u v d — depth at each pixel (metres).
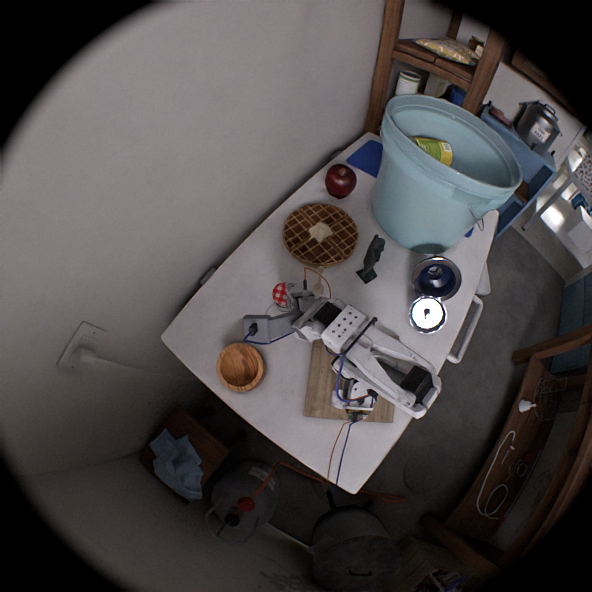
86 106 0.160
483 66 0.329
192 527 0.663
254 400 0.479
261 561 0.675
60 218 0.228
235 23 0.212
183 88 0.258
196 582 0.387
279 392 0.484
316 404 0.462
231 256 0.583
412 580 0.601
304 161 0.689
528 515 0.646
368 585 0.527
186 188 0.415
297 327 0.339
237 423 1.232
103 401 0.516
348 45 0.417
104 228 0.311
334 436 0.455
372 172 0.671
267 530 0.958
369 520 0.781
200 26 0.182
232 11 0.186
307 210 0.603
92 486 0.477
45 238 0.219
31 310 0.240
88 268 0.321
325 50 0.389
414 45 0.464
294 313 0.369
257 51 0.290
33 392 0.282
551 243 1.634
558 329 1.355
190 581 0.378
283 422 0.465
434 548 0.853
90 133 0.194
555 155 0.840
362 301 0.544
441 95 0.914
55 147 0.160
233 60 0.277
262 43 0.280
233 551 0.657
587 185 0.817
